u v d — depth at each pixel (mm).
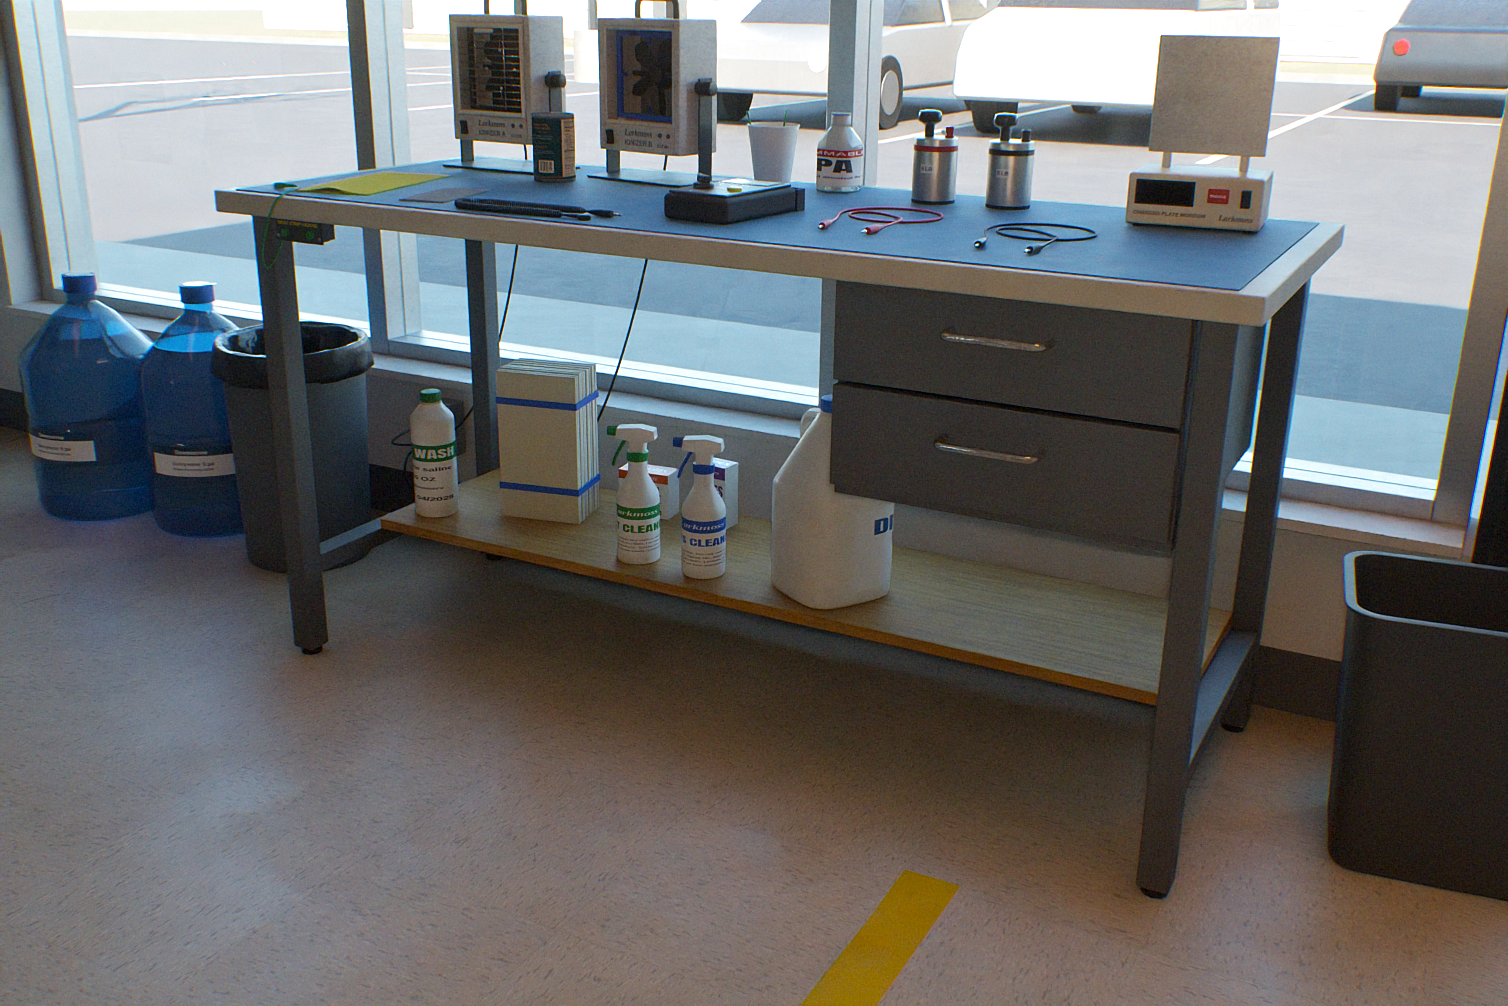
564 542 2391
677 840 1896
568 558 2324
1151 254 1707
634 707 2247
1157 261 1662
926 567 2308
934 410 1727
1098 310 1599
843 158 2175
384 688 2296
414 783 2023
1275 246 1775
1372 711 1764
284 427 2275
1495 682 1700
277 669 2355
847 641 2486
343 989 1605
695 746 2133
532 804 1975
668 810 1965
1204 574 1637
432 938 1693
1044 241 1787
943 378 1710
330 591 2662
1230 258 1688
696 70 2215
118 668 2351
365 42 2852
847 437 1793
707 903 1766
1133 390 1606
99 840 1877
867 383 1759
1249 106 1888
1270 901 1786
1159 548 1664
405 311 3078
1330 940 1713
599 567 2289
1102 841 1908
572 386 2395
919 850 1882
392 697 2268
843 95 2412
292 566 2358
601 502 2581
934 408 1726
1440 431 3774
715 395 2699
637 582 2259
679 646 2458
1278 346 2002
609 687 2311
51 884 1784
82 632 2479
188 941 1682
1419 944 1708
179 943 1678
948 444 1689
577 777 2045
